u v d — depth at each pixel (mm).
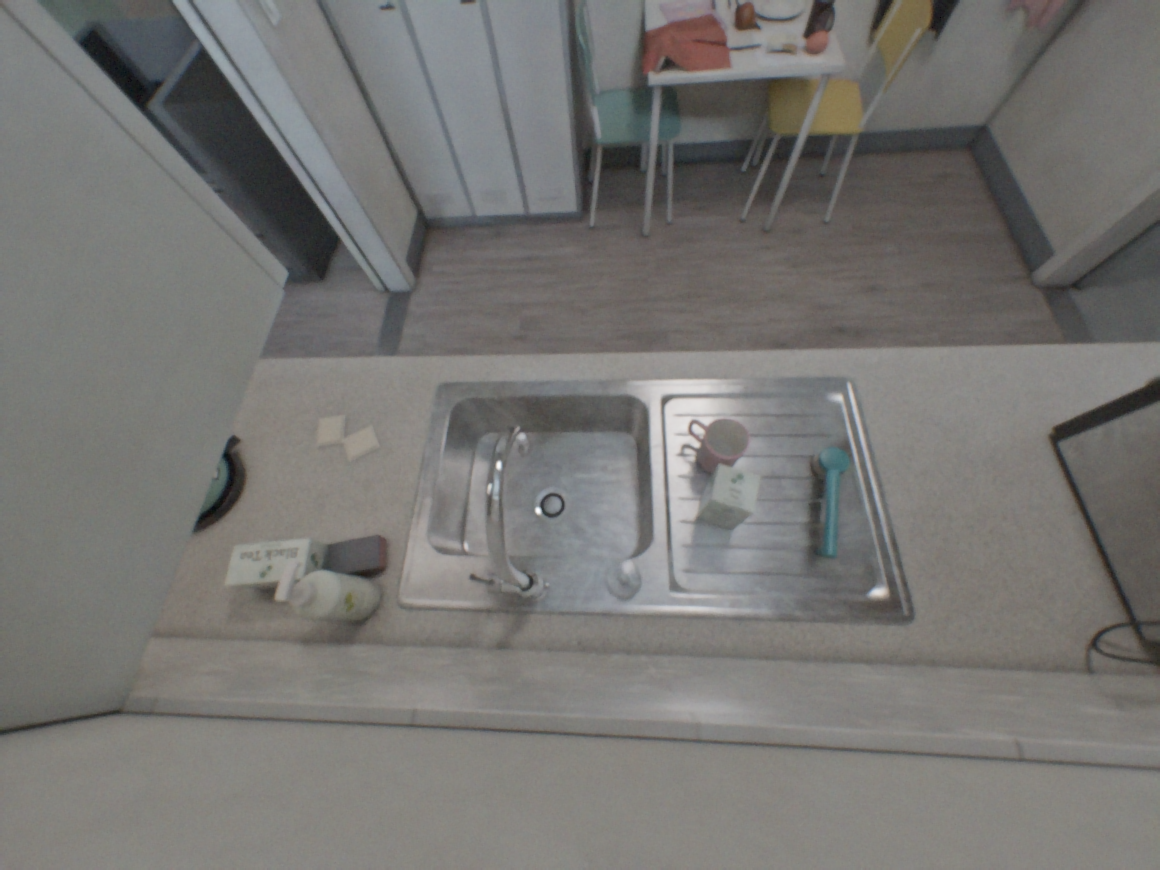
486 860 102
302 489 876
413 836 112
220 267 297
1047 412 826
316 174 1697
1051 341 1893
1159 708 324
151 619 253
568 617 744
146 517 250
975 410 838
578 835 116
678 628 725
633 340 2057
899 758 199
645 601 743
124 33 1826
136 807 125
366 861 100
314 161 1649
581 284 2217
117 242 236
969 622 698
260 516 860
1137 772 193
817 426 853
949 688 395
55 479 210
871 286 2079
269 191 1985
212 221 291
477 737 209
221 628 780
